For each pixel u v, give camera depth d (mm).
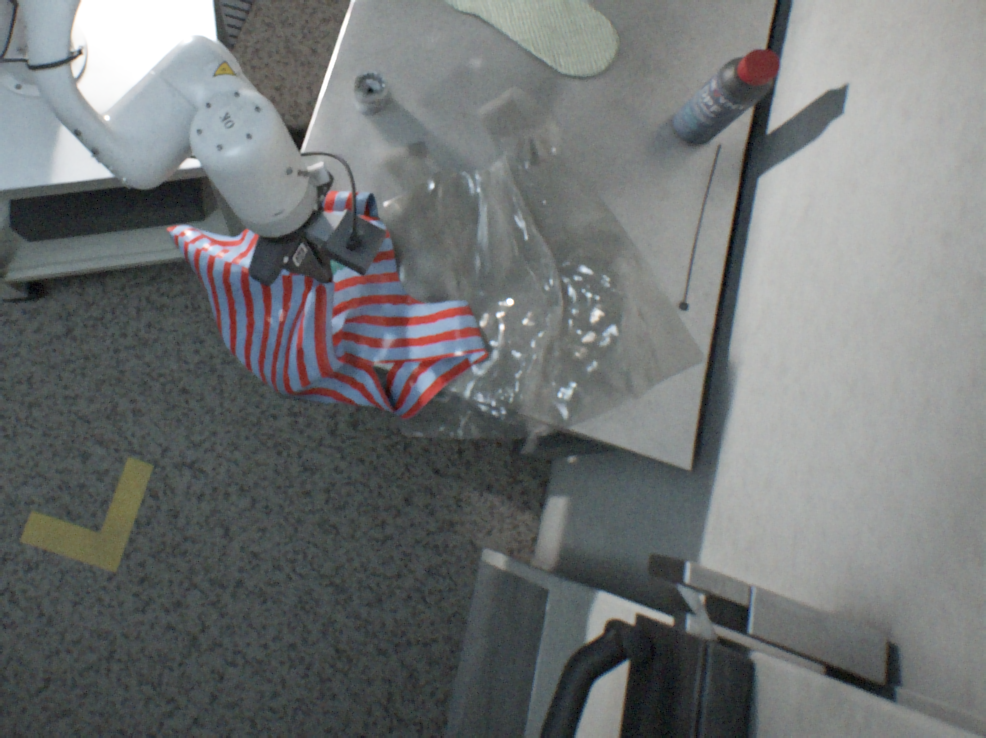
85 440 1758
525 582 1298
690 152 1131
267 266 851
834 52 1026
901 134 837
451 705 1602
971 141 736
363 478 1729
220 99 742
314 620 1659
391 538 1698
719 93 1020
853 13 1011
